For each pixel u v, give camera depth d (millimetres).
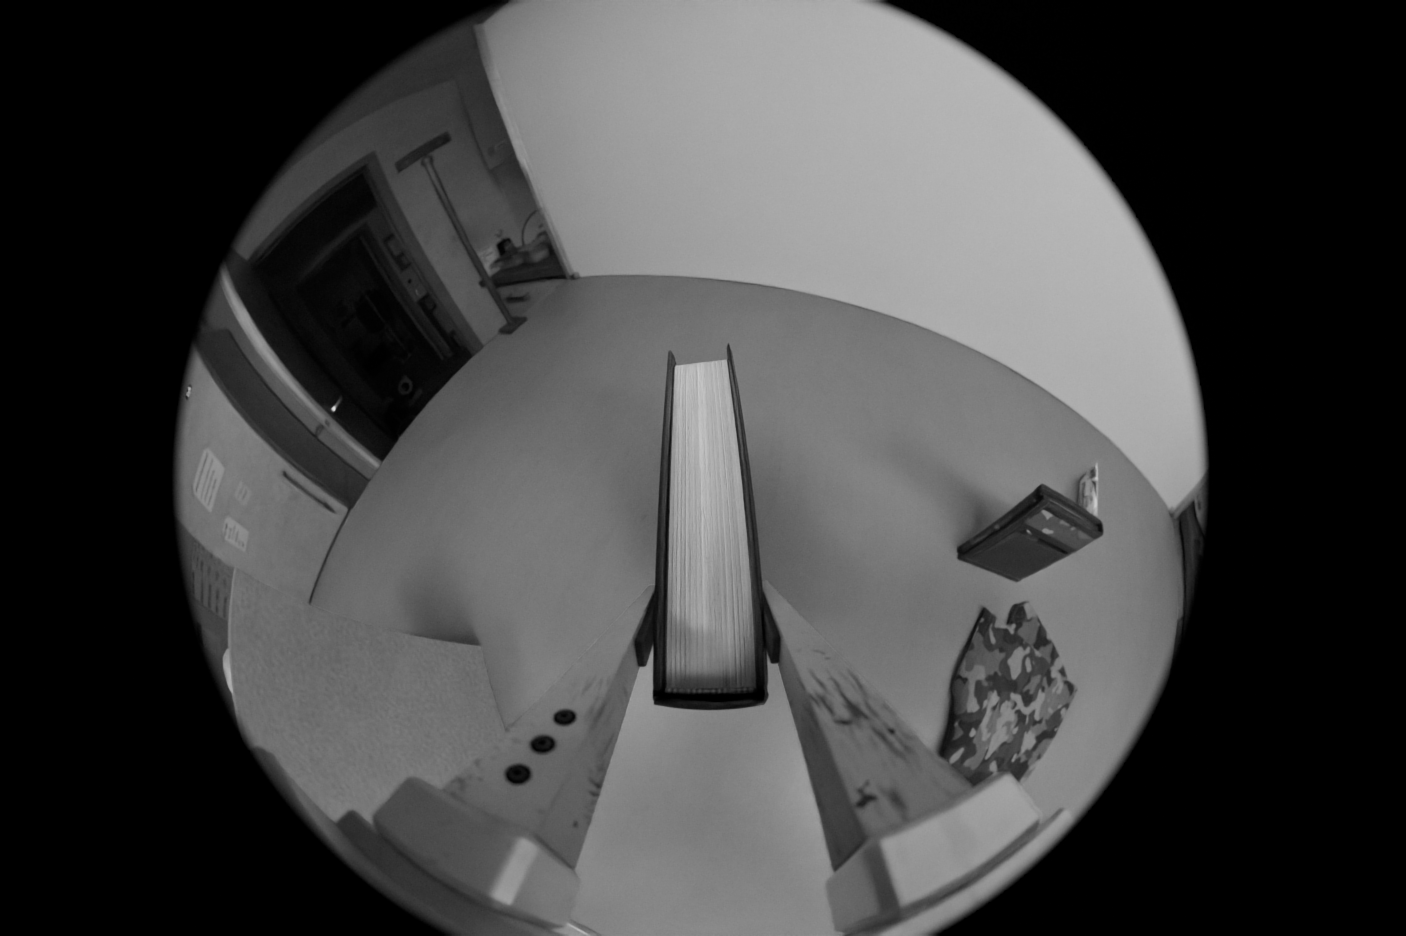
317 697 57
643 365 434
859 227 329
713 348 428
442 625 271
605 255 626
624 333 495
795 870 103
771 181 332
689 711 207
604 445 364
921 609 211
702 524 93
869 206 291
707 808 157
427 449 451
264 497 358
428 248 1002
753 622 76
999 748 106
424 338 2539
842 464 298
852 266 393
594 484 337
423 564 321
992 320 298
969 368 339
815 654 50
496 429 427
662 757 187
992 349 333
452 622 272
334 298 2704
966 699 145
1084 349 181
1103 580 132
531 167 429
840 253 386
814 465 303
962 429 291
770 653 62
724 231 455
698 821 150
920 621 206
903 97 103
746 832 138
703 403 119
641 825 151
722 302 501
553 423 404
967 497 249
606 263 648
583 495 332
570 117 296
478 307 1488
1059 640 136
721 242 479
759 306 477
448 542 332
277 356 275
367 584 319
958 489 256
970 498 248
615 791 171
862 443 306
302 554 546
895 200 258
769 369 387
